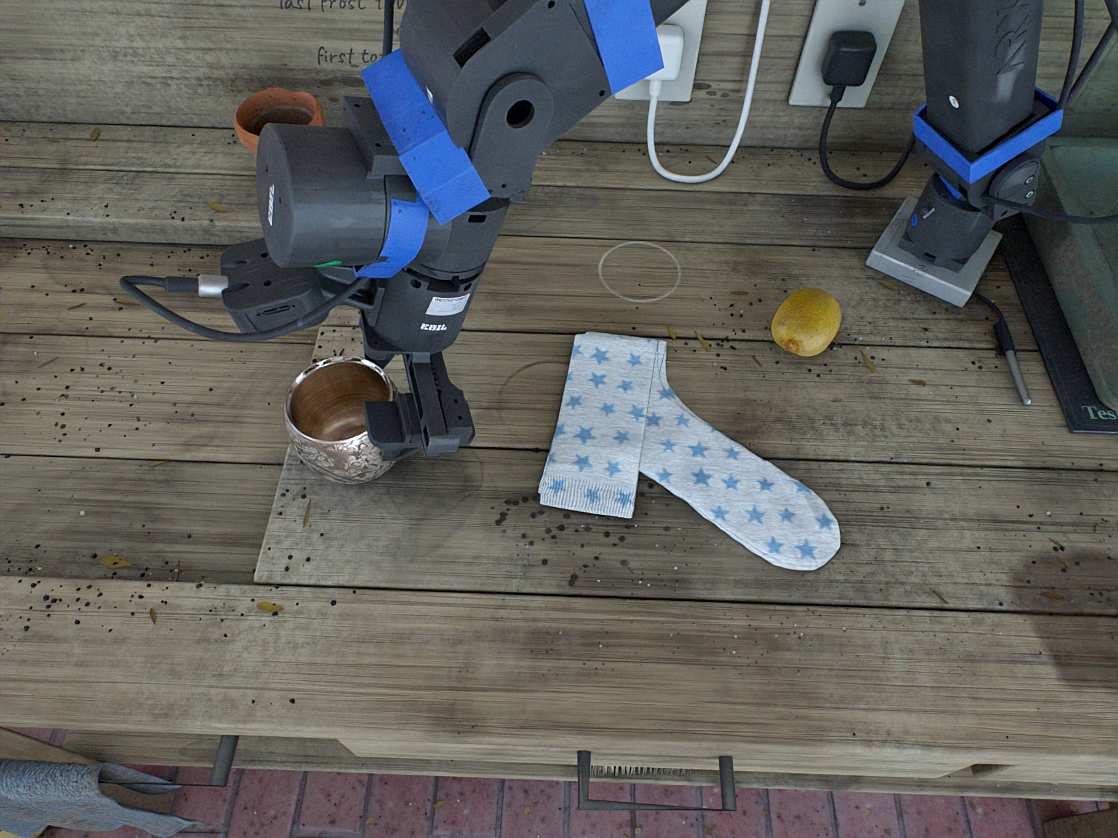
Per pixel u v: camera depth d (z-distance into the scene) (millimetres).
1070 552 525
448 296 407
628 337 607
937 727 462
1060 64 675
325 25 667
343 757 1046
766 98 712
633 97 705
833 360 612
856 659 484
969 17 420
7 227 696
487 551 519
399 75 353
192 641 483
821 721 463
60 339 648
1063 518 539
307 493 540
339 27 668
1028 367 611
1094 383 591
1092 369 594
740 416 581
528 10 295
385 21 359
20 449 590
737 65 685
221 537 554
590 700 467
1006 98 489
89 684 468
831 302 588
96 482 576
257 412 612
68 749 1046
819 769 575
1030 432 578
